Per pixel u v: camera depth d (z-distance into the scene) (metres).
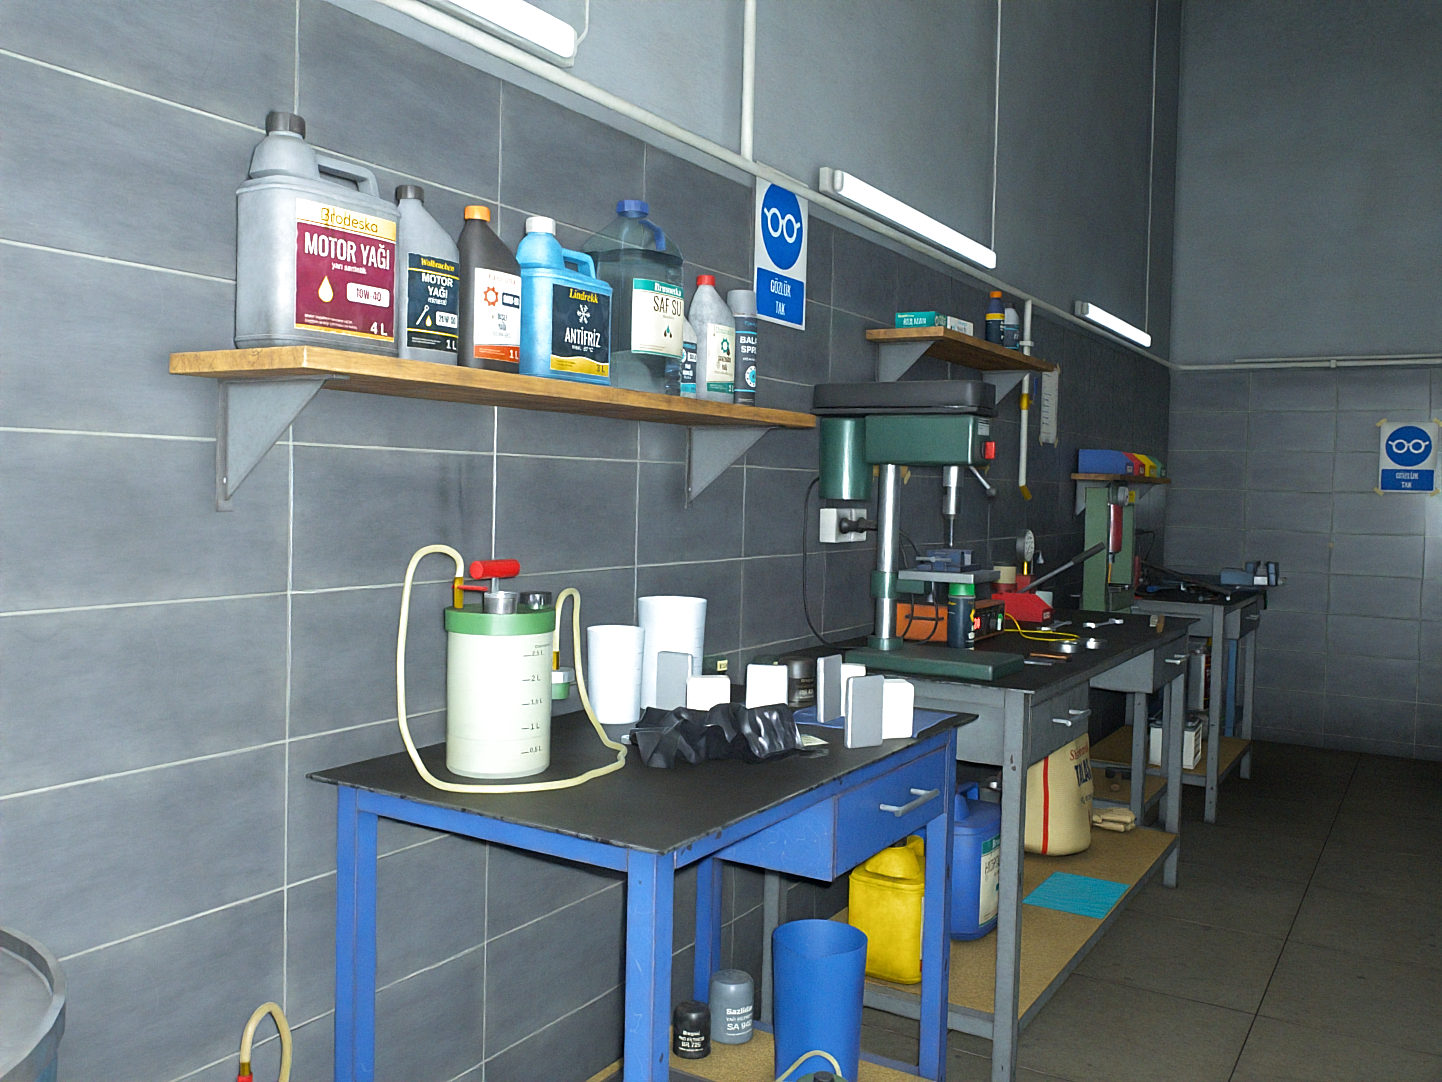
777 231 2.822
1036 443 4.592
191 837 1.571
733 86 2.659
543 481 2.145
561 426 2.182
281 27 1.639
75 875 1.439
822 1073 1.997
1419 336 5.999
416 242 1.618
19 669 1.373
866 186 3.102
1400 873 4.157
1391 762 5.930
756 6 2.729
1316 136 6.224
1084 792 3.717
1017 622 3.702
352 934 1.686
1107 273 5.433
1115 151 5.473
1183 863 4.218
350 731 1.792
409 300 1.616
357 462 1.783
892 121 3.384
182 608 1.547
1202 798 5.137
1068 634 3.397
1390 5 6.038
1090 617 3.906
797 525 2.970
